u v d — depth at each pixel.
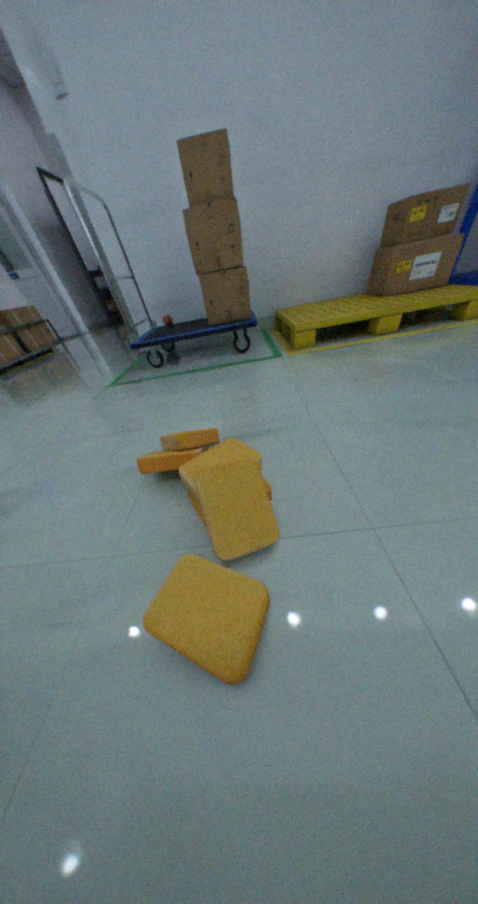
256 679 0.314
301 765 0.255
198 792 0.253
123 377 1.573
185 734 0.287
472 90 1.224
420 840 0.212
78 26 1.077
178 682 0.325
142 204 1.479
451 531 0.423
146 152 1.337
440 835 0.212
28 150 3.415
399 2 1.058
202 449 0.623
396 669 0.299
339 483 0.553
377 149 1.353
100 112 1.240
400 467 0.560
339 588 0.382
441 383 0.831
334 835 0.221
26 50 1.113
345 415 0.773
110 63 1.143
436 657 0.302
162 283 1.768
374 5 1.062
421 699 0.277
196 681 0.323
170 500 0.603
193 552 0.477
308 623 0.353
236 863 0.218
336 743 0.262
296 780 0.248
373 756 0.252
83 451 0.877
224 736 0.280
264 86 1.200
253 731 0.279
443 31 1.109
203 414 0.950
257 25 1.087
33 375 2.117
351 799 0.234
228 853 0.223
